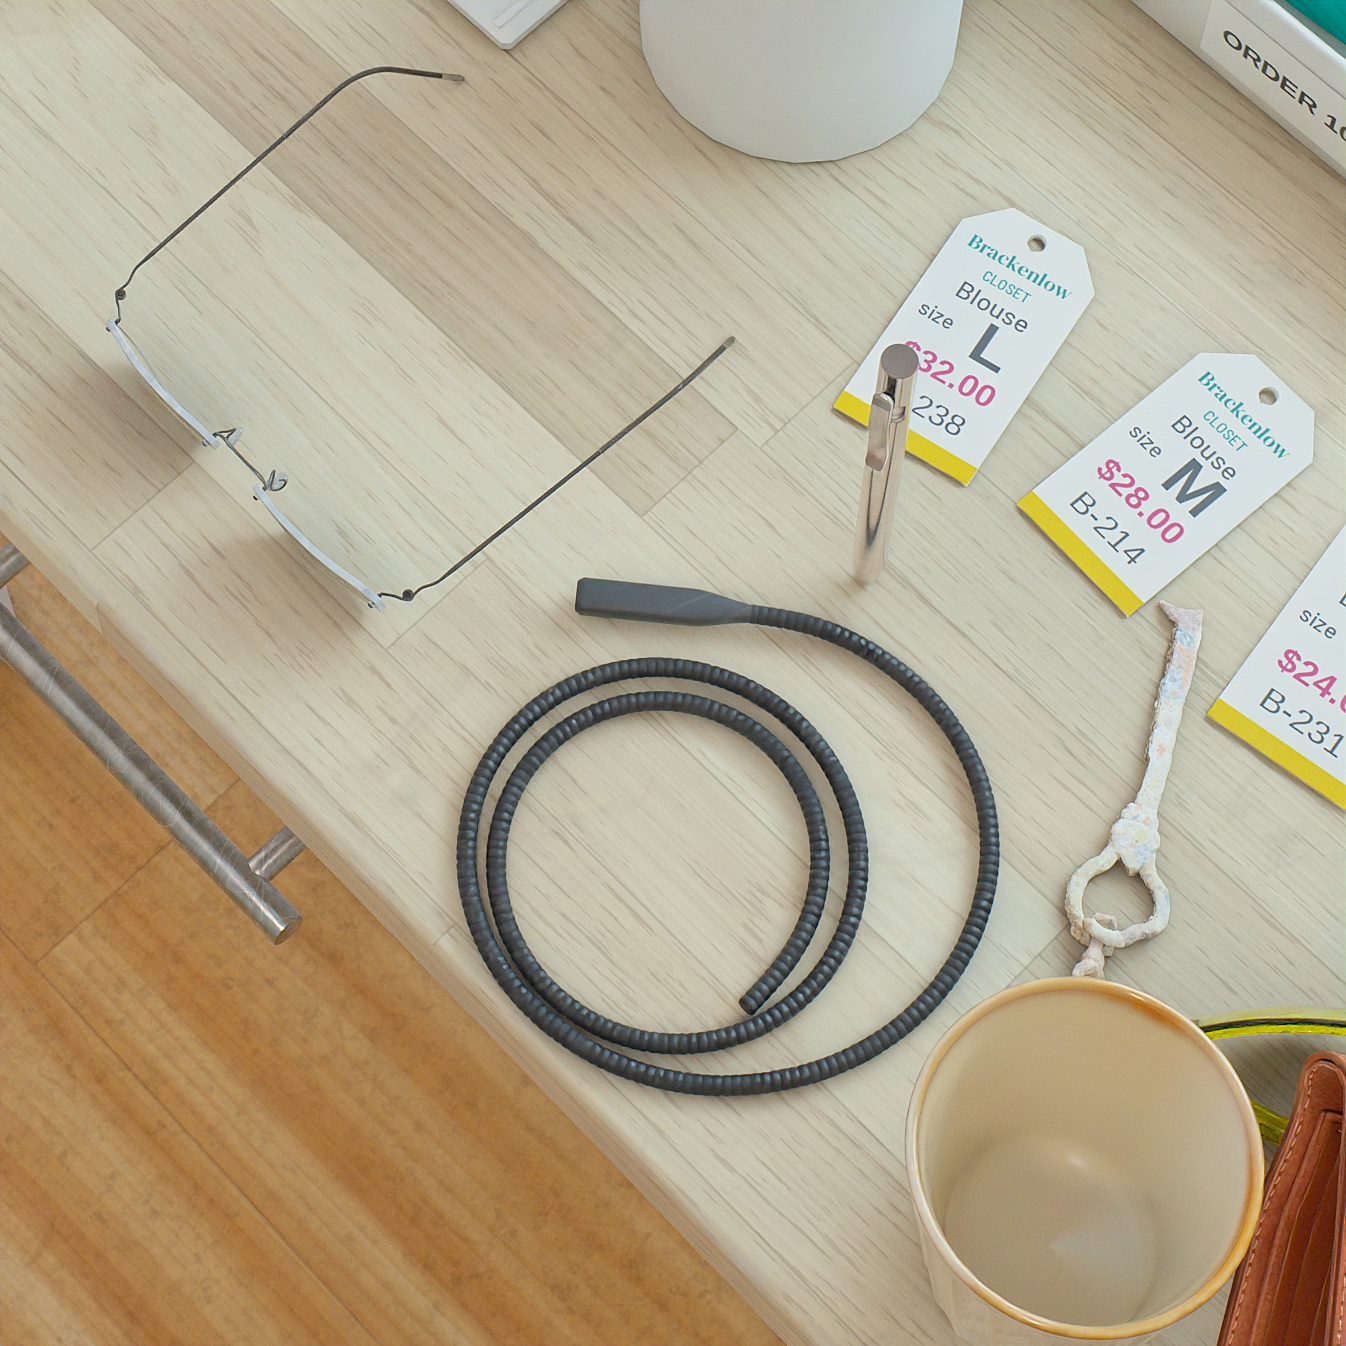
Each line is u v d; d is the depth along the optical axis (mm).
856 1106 1054
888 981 1070
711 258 1181
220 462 1151
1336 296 1169
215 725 1113
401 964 1853
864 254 1180
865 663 1115
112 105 1212
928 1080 960
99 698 1923
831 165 1195
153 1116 1821
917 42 1155
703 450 1149
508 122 1206
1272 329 1164
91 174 1200
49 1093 1828
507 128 1205
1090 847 1087
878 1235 1037
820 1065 1053
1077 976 1058
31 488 1149
